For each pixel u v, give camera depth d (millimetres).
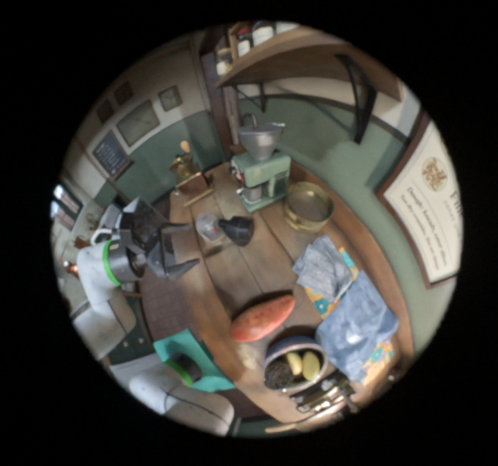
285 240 363
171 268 173
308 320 239
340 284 242
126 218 95
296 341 180
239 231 275
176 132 1117
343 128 171
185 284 313
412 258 105
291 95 208
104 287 65
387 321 138
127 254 116
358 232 283
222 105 854
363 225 260
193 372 137
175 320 880
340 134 192
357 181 231
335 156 255
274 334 231
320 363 130
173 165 375
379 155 128
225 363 182
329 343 182
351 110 113
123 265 104
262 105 334
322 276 278
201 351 211
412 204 87
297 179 461
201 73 387
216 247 370
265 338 227
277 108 301
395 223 154
